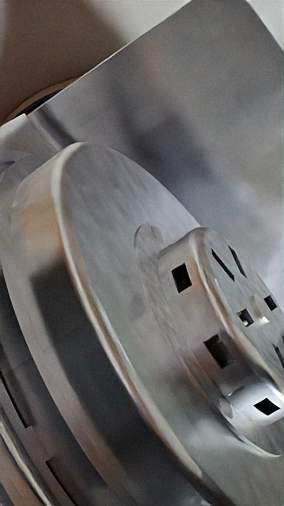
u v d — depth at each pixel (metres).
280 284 0.124
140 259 0.081
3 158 0.091
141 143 0.114
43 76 0.234
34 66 0.230
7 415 0.064
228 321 0.078
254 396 0.079
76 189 0.078
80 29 0.224
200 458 0.068
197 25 0.103
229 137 0.111
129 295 0.075
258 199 0.116
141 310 0.075
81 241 0.072
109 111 0.112
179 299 0.080
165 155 0.115
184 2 0.223
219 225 0.120
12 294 0.070
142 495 0.067
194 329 0.079
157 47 0.106
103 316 0.068
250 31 0.102
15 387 0.067
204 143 0.112
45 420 0.066
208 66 0.106
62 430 0.066
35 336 0.069
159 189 0.102
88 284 0.069
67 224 0.072
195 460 0.067
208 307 0.078
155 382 0.069
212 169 0.115
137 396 0.066
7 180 0.082
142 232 0.086
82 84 0.111
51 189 0.076
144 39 0.105
